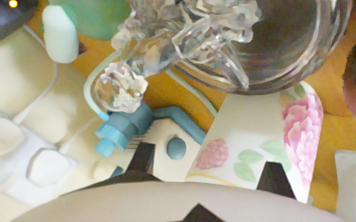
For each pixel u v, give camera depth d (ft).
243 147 0.528
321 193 1.159
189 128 1.069
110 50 0.977
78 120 1.327
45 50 1.261
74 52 0.744
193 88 0.905
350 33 0.504
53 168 1.062
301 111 0.598
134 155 0.177
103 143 0.922
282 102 0.599
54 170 1.064
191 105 1.037
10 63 1.145
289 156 0.524
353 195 0.757
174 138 0.986
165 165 0.956
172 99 1.070
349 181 0.811
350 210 0.736
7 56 1.140
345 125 0.724
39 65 1.232
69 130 1.287
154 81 1.016
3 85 1.113
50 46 0.679
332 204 1.203
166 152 0.967
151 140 0.959
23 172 1.040
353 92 0.395
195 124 1.095
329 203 1.209
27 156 1.060
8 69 1.136
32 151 1.076
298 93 0.623
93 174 1.339
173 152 0.965
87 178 1.314
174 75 0.886
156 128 1.001
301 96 0.621
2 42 1.133
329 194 1.130
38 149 1.093
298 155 0.540
